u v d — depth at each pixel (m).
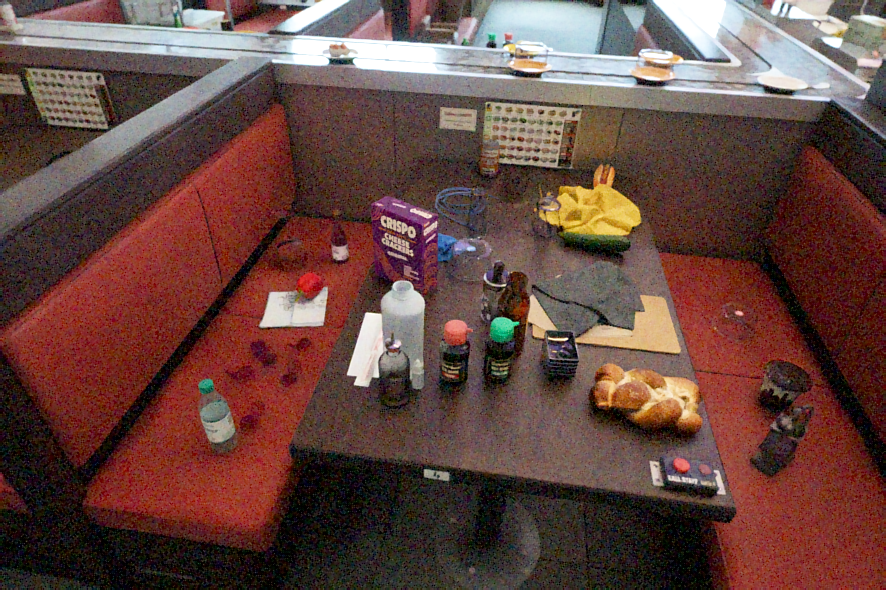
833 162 1.701
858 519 1.242
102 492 1.254
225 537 1.225
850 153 1.617
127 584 1.490
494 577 1.564
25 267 1.036
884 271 1.368
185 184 1.489
